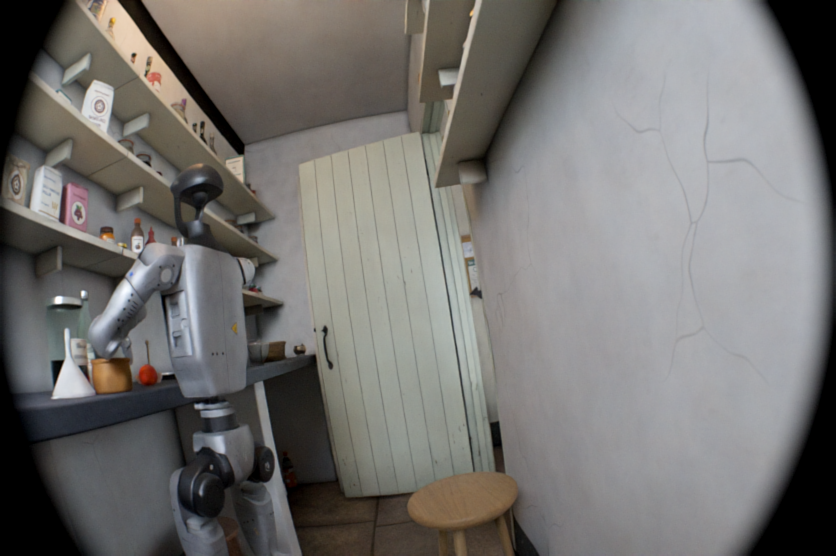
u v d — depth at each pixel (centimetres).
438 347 220.3
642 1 32.1
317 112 280.1
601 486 59.2
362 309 228.5
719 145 27.1
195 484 58.8
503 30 57.2
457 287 227.5
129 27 116.5
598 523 59.5
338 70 236.7
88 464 75.1
